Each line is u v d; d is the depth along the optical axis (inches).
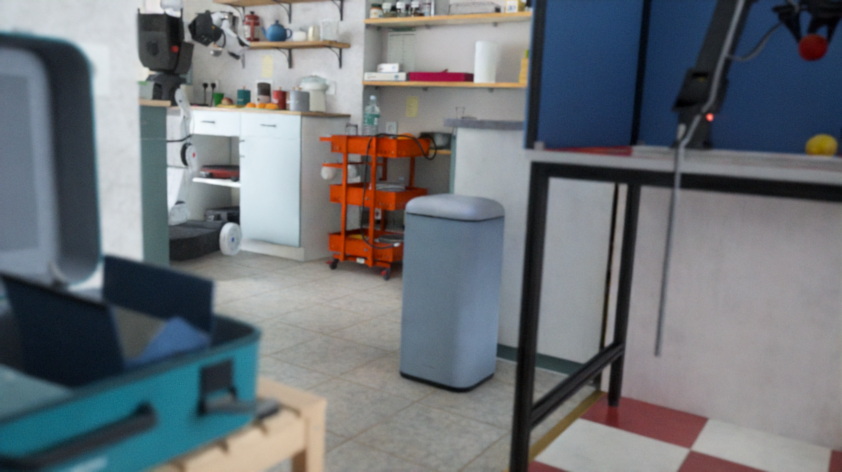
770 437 82.26
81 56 40.32
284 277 150.59
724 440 80.92
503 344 103.97
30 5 40.93
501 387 93.98
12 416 24.23
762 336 82.50
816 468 75.12
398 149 146.91
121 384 27.69
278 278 149.46
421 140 153.79
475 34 160.69
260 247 174.90
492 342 95.39
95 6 44.23
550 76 62.11
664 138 83.54
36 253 42.45
